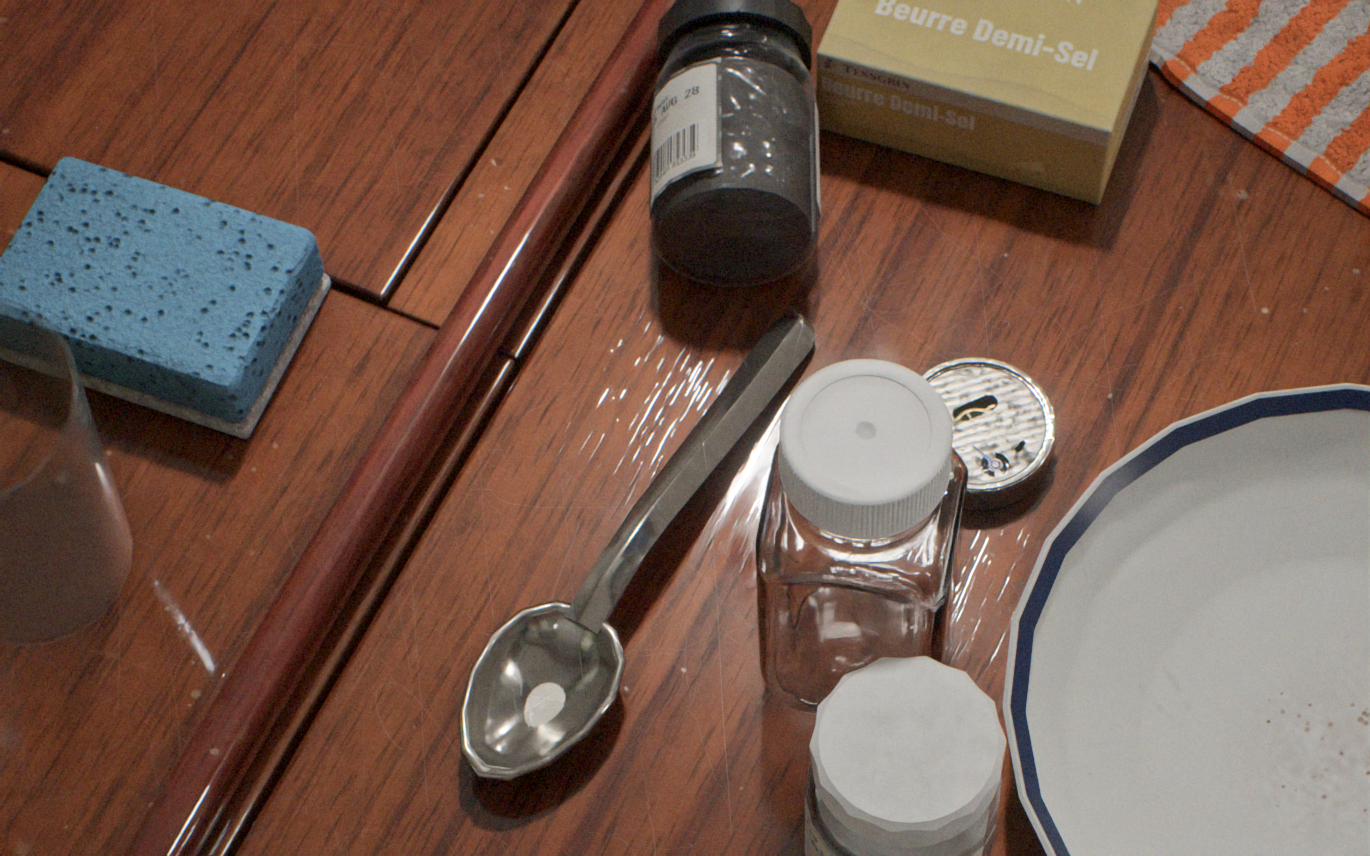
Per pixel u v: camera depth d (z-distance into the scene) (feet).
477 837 2.548
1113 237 2.810
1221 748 2.563
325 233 2.823
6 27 2.942
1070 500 2.685
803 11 2.932
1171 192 2.832
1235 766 2.556
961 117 2.765
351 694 2.609
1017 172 2.819
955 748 2.266
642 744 2.585
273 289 2.671
